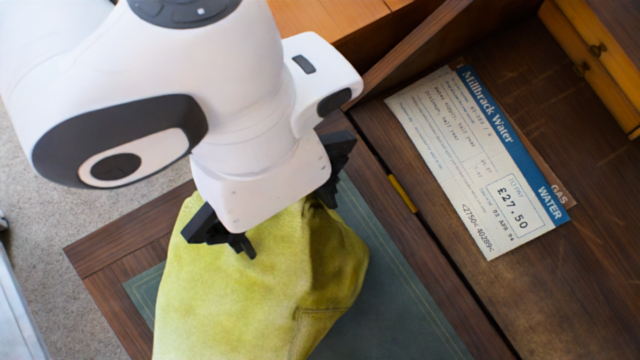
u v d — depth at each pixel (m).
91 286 1.041
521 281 1.037
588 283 1.036
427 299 1.034
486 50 1.087
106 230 1.052
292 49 0.729
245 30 0.588
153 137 0.606
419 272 1.040
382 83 1.037
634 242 1.044
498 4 0.974
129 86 0.589
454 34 0.998
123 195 1.825
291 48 0.729
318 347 1.026
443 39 0.994
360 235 1.048
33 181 1.831
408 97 1.072
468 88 1.074
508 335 1.026
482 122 1.067
